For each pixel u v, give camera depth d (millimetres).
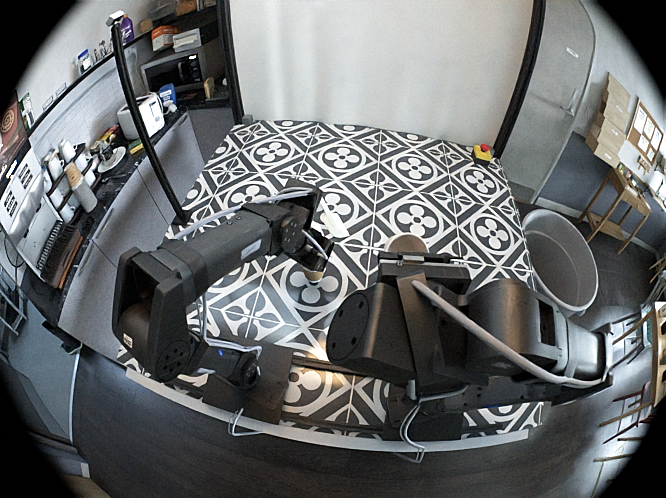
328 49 881
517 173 1946
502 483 943
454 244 830
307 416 562
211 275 299
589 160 1559
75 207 842
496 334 159
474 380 190
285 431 541
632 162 1267
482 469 1035
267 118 1185
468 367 181
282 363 606
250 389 553
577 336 177
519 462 1008
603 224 1823
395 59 879
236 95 1045
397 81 958
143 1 851
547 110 1399
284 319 693
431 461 1109
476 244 832
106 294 930
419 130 1135
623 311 1497
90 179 912
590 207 1861
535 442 1066
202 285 285
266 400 547
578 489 612
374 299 196
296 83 1026
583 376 175
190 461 1043
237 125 1178
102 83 978
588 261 1016
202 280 282
